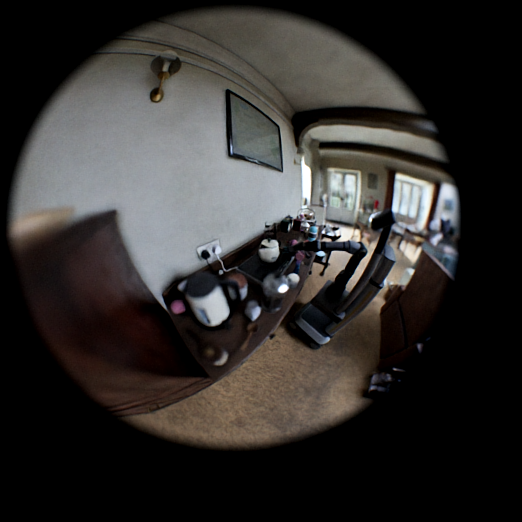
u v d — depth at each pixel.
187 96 0.300
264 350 0.629
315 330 0.548
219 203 0.631
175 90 0.243
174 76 0.182
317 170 2.214
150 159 0.333
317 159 2.090
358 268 1.186
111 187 0.251
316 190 2.433
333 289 0.533
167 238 0.467
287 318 0.926
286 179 1.206
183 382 0.086
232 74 0.358
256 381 0.326
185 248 0.541
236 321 0.361
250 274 0.571
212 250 0.645
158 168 0.369
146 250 0.403
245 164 0.702
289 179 1.275
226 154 0.582
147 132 0.277
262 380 0.327
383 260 0.211
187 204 0.504
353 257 0.422
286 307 0.387
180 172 0.441
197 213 0.551
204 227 0.596
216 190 0.597
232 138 0.551
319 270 1.506
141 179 0.333
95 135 0.117
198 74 0.243
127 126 0.203
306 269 0.583
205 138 0.468
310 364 0.341
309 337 0.544
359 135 0.841
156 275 0.447
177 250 0.511
